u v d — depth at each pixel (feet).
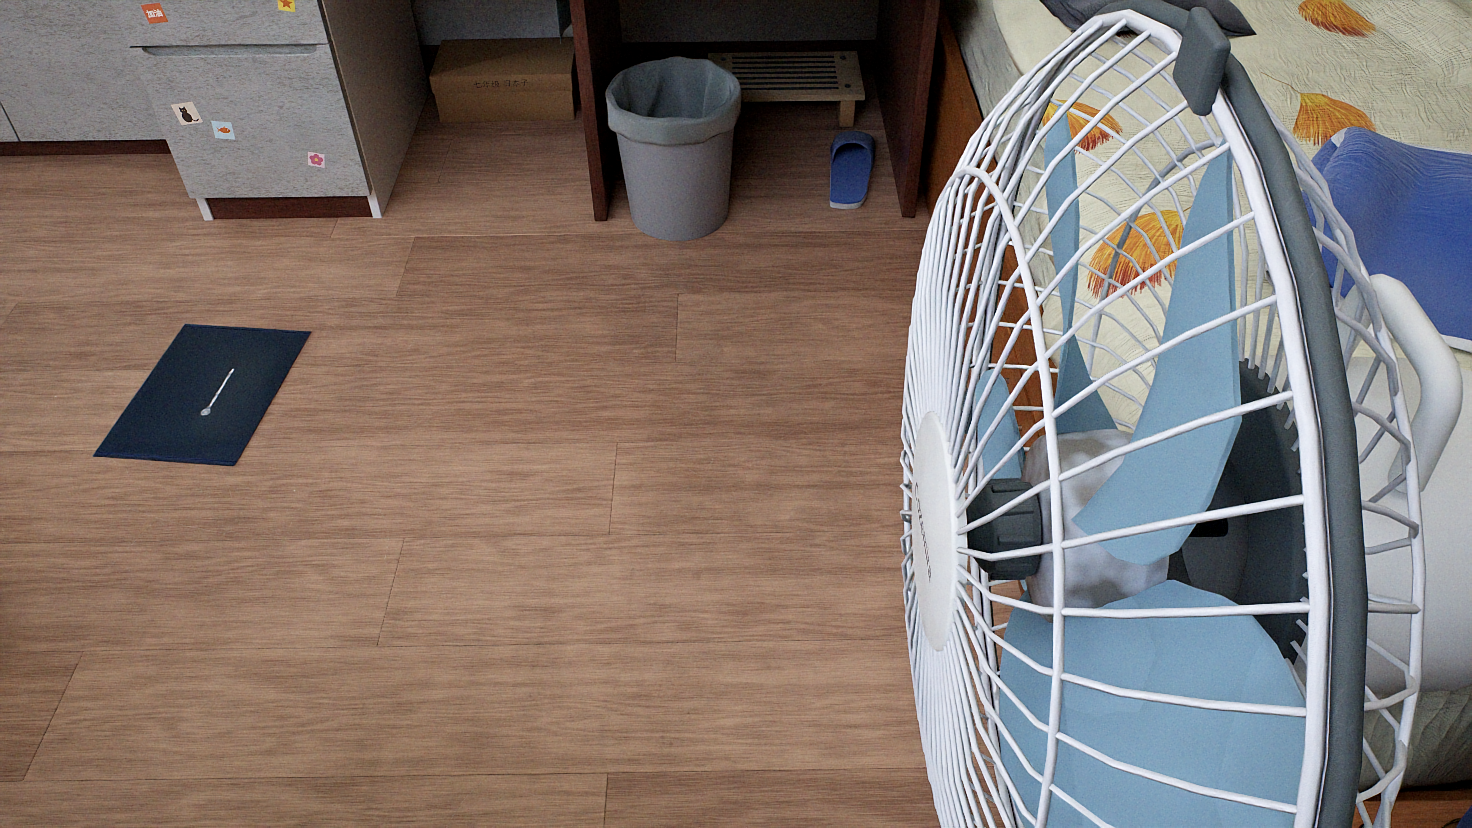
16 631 5.140
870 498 5.688
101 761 4.677
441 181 7.772
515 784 4.597
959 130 6.394
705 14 8.509
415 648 5.066
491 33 8.588
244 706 4.859
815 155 7.984
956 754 1.253
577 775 4.624
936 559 1.290
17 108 7.601
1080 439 1.313
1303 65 5.144
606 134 7.425
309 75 6.663
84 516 5.629
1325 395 0.785
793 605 5.223
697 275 7.003
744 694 4.890
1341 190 4.025
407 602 5.246
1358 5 5.568
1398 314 1.145
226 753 4.701
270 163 7.070
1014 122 5.673
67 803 4.546
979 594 1.898
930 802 4.532
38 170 7.902
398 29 7.886
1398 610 0.825
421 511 5.642
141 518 5.618
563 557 5.430
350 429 6.057
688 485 5.757
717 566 5.387
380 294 6.885
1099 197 1.584
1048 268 4.977
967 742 1.192
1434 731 3.106
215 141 6.957
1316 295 0.804
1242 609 0.809
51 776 4.630
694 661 5.010
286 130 6.912
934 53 7.143
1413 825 2.907
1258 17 5.495
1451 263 3.985
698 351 6.494
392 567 5.392
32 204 7.601
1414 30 5.285
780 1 8.447
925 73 6.707
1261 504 0.804
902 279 6.964
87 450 5.955
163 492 5.741
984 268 1.788
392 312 6.761
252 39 6.502
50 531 5.561
